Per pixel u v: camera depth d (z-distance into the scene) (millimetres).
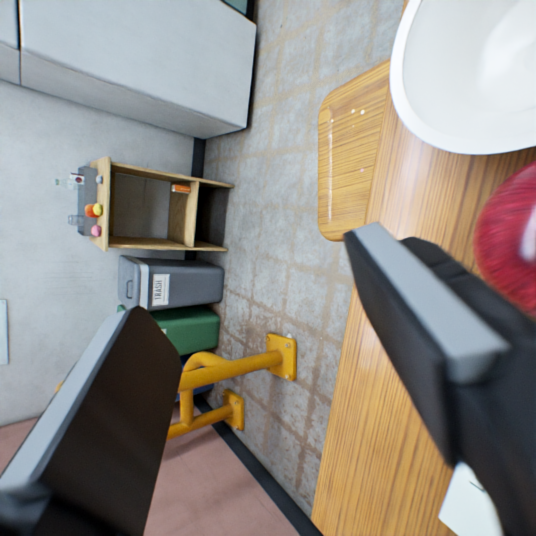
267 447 1853
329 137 616
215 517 1535
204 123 1906
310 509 1581
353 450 273
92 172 1720
